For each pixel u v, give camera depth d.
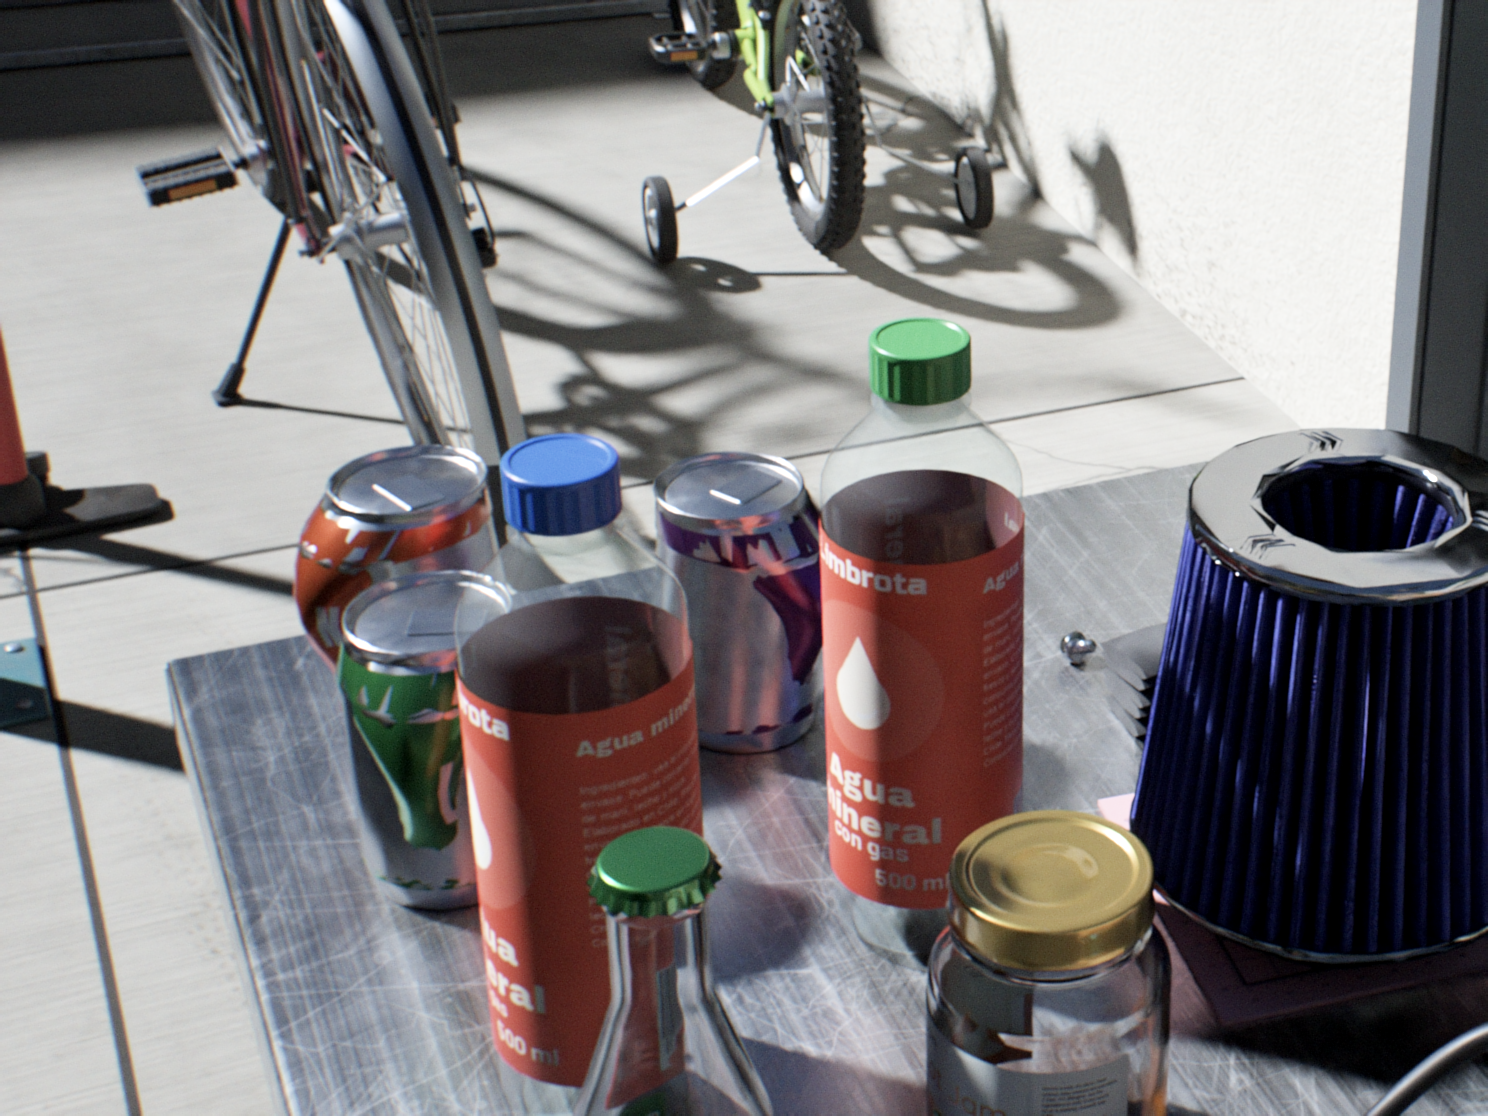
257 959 0.863
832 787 0.862
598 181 3.747
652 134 3.927
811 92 3.496
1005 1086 0.739
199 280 3.370
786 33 3.566
